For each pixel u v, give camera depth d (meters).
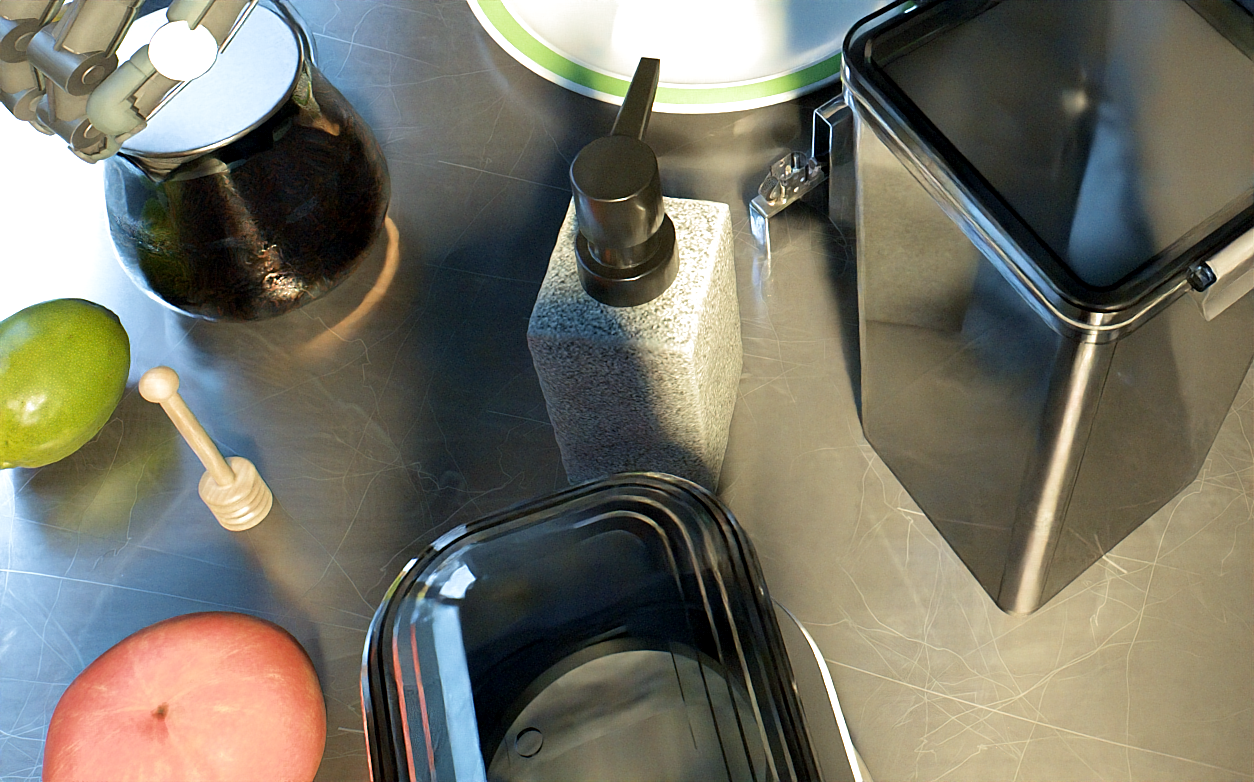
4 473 0.597
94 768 0.466
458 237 0.691
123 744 0.470
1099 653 0.594
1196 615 0.608
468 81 0.752
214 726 0.478
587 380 0.536
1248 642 0.603
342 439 0.621
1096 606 0.606
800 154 0.680
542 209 0.706
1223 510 0.640
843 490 0.628
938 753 0.563
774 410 0.649
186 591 0.574
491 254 0.687
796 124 0.755
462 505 0.608
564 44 0.754
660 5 0.789
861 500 0.626
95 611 0.566
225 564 0.582
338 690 0.556
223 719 0.480
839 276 0.698
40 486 0.595
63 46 0.483
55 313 0.589
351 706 0.553
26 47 0.497
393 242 0.686
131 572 0.577
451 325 0.661
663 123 0.747
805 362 0.666
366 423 0.627
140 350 0.638
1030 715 0.575
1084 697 0.582
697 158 0.735
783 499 0.623
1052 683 0.584
